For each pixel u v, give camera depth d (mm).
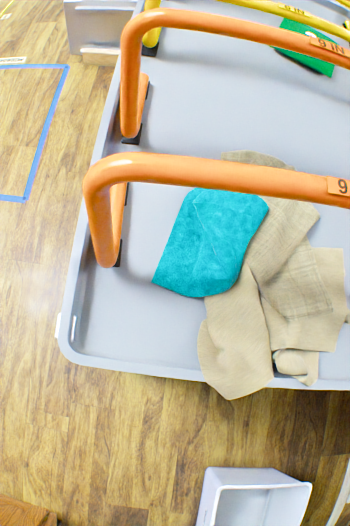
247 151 528
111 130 528
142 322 474
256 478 1060
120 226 481
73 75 1551
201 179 275
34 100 1506
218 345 462
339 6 644
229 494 1197
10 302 1302
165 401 1268
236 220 481
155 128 540
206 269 471
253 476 1089
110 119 503
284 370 442
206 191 503
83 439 1212
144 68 567
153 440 1232
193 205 494
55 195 1410
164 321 477
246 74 581
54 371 1260
